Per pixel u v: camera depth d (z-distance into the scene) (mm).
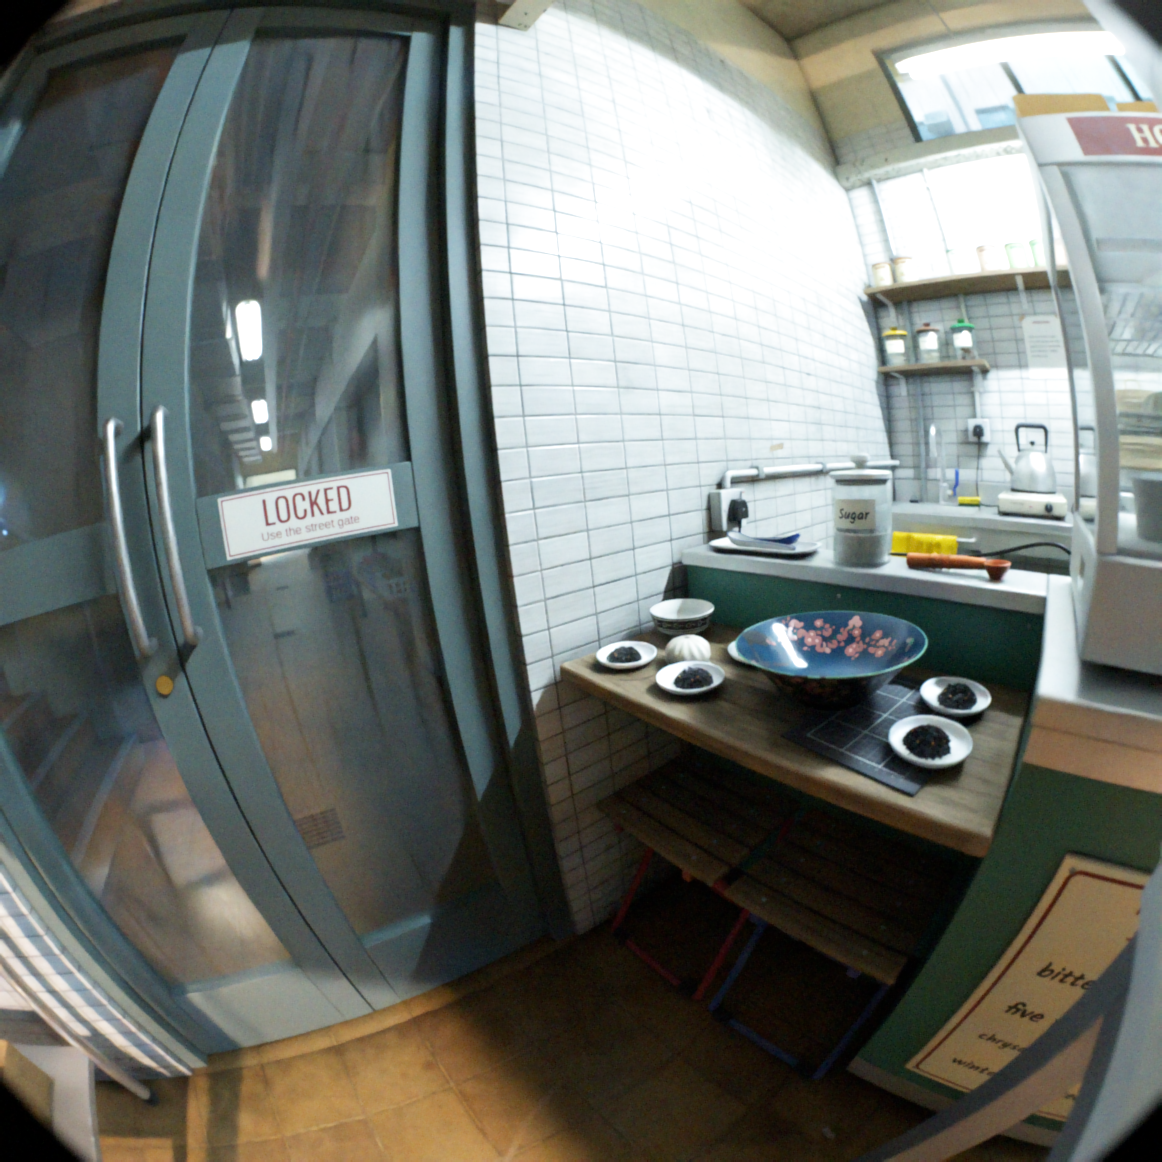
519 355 703
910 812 336
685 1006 708
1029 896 246
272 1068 454
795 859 632
